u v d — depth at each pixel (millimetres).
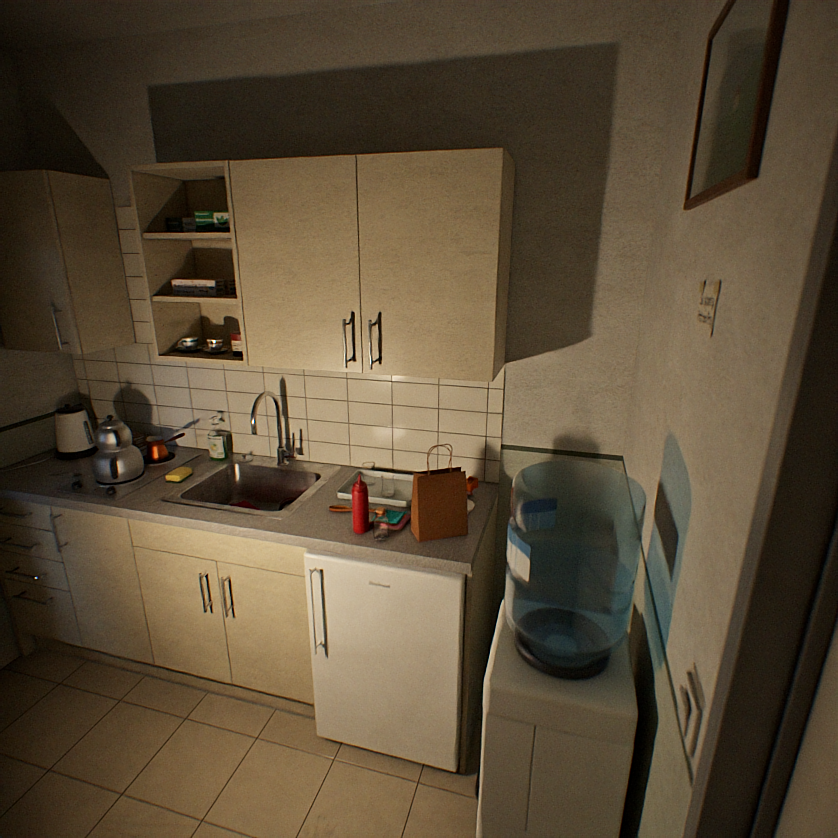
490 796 1202
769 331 639
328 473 2268
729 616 689
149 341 2451
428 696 1819
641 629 1302
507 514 2218
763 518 590
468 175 1574
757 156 725
